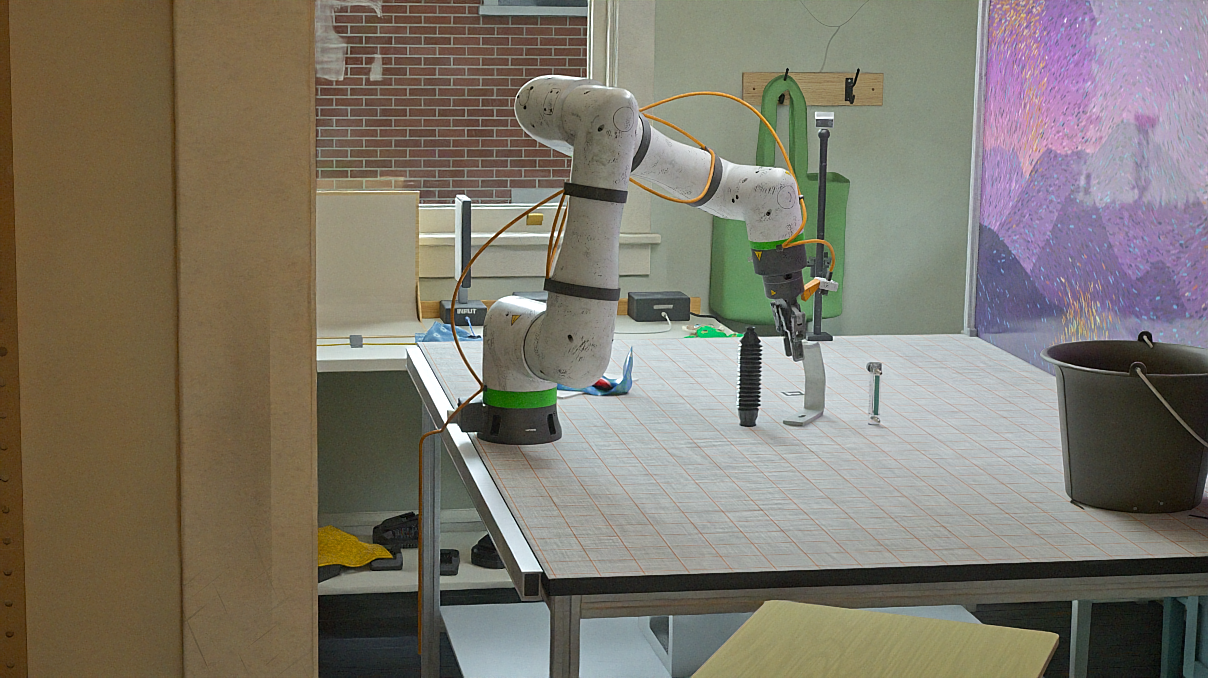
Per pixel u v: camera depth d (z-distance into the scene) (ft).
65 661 5.920
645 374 15.282
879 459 12.857
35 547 5.852
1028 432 13.649
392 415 19.910
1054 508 11.795
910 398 14.621
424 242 19.530
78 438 5.824
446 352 15.971
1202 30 13.128
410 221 19.219
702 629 15.149
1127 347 12.385
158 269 5.789
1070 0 15.097
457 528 20.152
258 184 5.744
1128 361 12.367
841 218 20.005
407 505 20.081
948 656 9.325
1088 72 14.811
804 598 10.638
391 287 19.286
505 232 19.899
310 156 5.768
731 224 19.740
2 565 5.771
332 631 18.532
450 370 15.303
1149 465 11.619
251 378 5.827
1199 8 13.163
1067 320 15.229
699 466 12.607
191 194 5.714
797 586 10.556
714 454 12.911
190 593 5.894
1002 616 19.276
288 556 5.929
